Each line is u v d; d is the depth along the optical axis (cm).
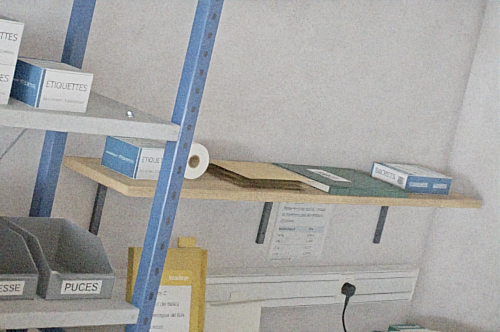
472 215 349.4
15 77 204.1
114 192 272.8
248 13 287.5
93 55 259.5
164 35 271.6
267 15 291.9
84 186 266.6
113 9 260.1
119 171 254.9
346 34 312.9
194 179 267.5
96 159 264.4
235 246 304.0
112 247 276.4
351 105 321.1
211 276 294.7
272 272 310.0
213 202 295.0
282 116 304.1
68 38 246.0
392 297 346.8
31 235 218.6
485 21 351.7
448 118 352.3
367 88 323.9
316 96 310.9
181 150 219.4
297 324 328.4
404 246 353.0
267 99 298.9
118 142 255.7
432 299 357.1
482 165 348.4
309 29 303.0
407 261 356.0
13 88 204.3
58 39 252.3
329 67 311.5
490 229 344.3
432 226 359.7
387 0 320.8
